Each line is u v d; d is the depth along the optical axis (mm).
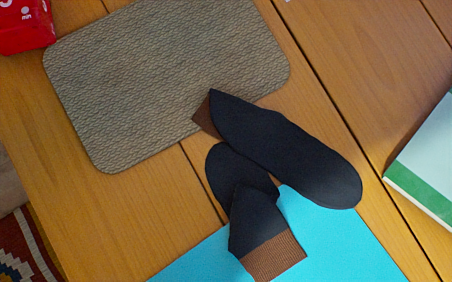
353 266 691
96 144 719
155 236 700
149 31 749
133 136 721
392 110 731
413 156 704
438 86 737
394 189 711
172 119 726
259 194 694
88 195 710
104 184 713
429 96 734
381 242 698
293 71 741
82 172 716
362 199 708
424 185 697
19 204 1464
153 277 689
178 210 706
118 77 737
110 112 728
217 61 741
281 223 697
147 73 738
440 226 702
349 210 704
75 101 730
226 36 748
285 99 734
